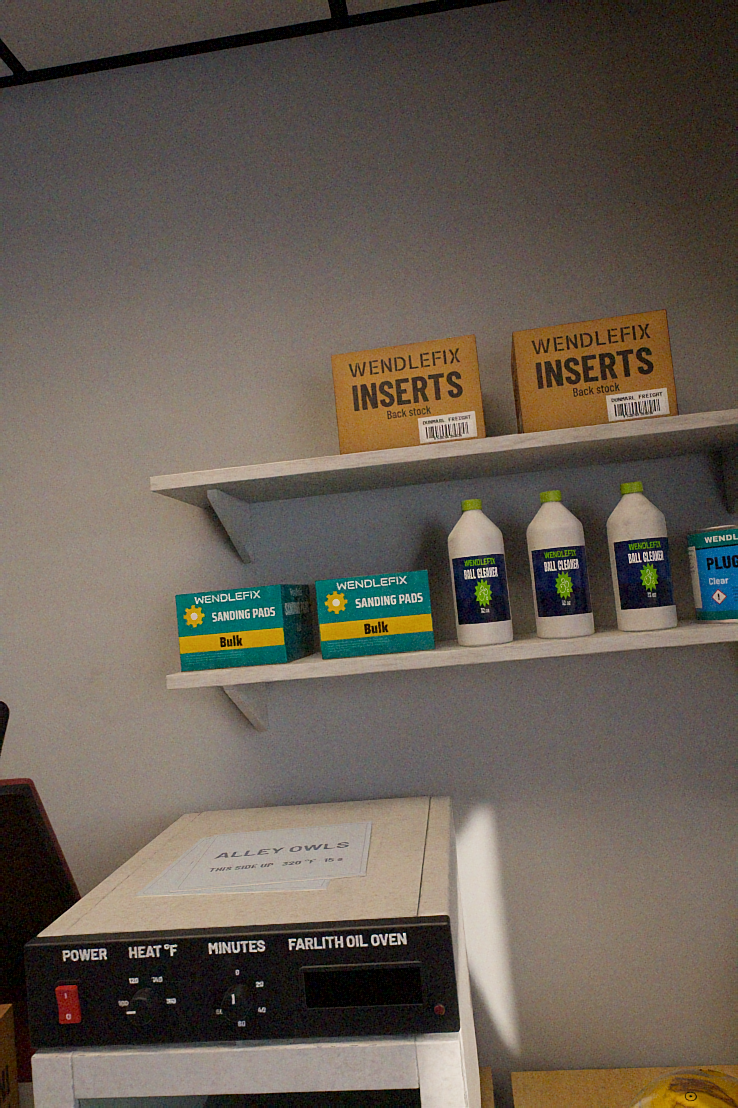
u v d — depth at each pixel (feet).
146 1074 2.608
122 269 4.687
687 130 4.361
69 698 4.594
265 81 4.645
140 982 2.632
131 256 4.685
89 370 4.679
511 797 4.291
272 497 4.373
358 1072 2.533
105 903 3.006
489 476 4.370
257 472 3.716
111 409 4.652
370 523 4.449
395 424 3.737
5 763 4.618
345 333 4.518
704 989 4.135
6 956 3.801
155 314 4.650
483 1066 4.239
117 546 4.607
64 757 4.580
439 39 4.541
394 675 4.393
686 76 4.376
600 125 4.415
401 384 3.741
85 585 4.617
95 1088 2.625
